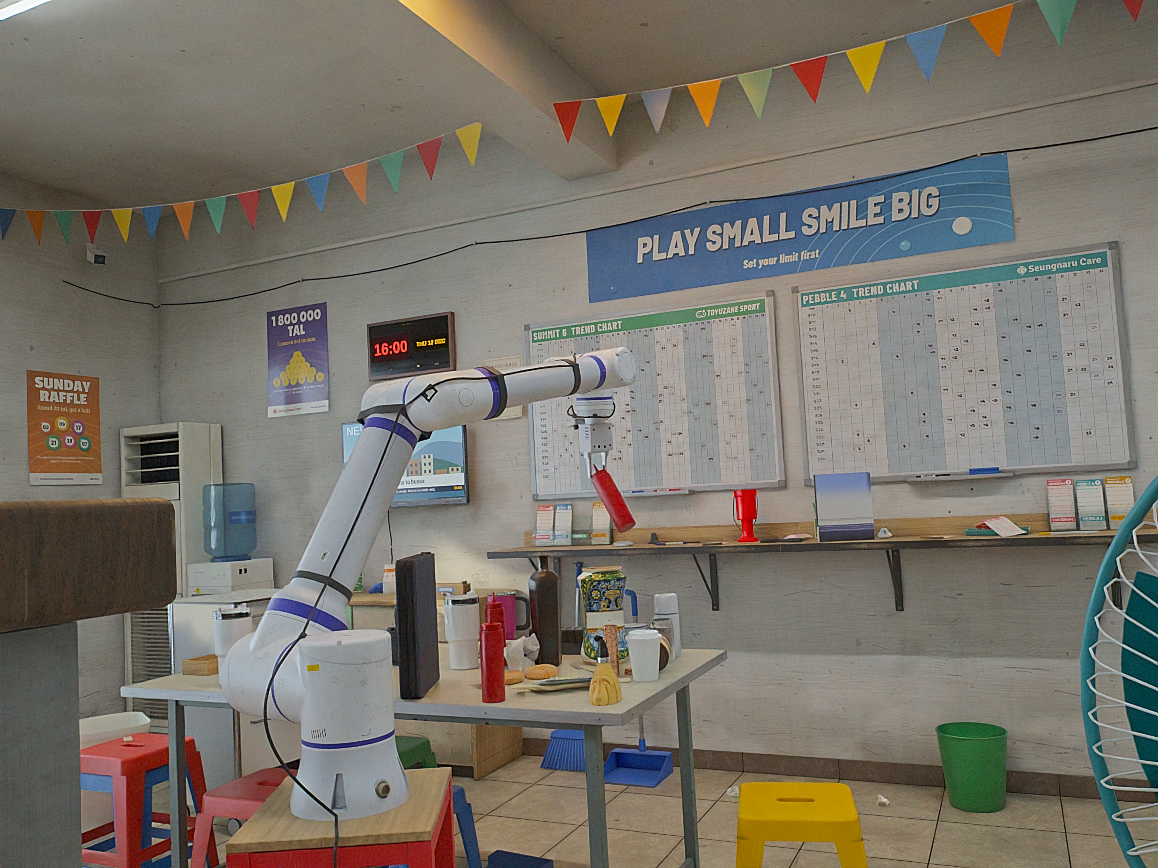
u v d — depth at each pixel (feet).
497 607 8.534
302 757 5.209
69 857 0.790
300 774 5.182
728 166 13.449
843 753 12.535
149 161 15.476
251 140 14.829
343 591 5.917
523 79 11.510
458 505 15.226
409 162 15.876
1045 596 11.581
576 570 14.213
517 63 11.393
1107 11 11.517
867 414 12.505
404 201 15.892
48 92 12.829
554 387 7.113
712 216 13.568
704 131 13.669
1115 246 11.331
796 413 12.959
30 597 0.712
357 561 6.032
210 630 11.791
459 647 8.479
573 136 12.801
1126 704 1.816
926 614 12.156
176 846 8.478
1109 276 11.361
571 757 13.525
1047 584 11.576
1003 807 11.058
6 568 0.697
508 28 11.243
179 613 12.116
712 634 13.355
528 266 14.831
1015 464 11.726
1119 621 11.237
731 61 12.964
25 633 0.769
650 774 13.152
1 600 0.692
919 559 12.216
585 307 14.384
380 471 6.251
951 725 11.708
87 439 16.671
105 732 10.330
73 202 16.779
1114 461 11.271
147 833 10.197
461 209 15.401
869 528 11.786
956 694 11.971
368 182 16.229
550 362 7.247
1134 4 8.736
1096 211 11.492
